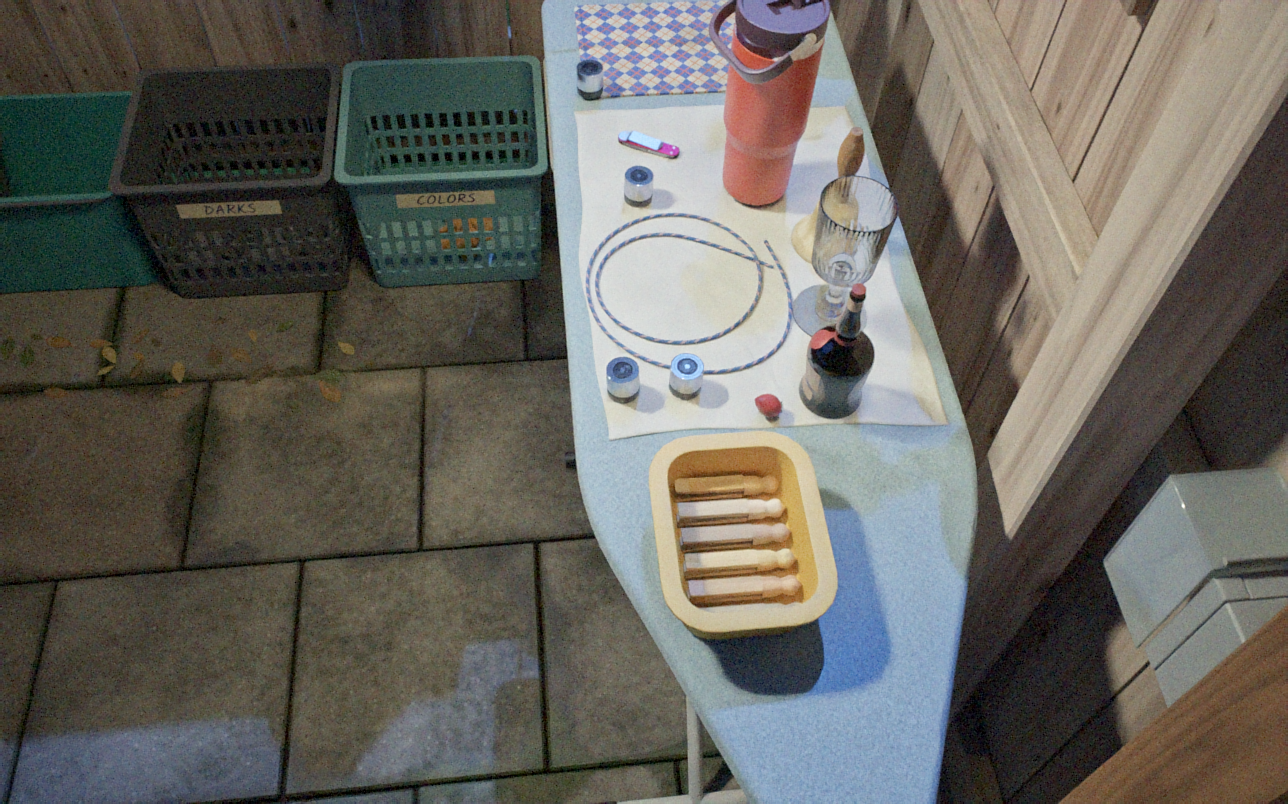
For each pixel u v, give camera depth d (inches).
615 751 68.86
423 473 80.73
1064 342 35.86
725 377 43.24
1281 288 32.74
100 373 83.63
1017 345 51.34
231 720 68.83
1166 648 31.45
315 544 76.22
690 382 41.59
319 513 77.65
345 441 81.24
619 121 51.70
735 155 46.71
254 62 87.57
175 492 78.06
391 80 88.22
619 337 44.11
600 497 39.83
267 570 74.89
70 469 78.74
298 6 84.06
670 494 39.27
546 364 86.24
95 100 86.58
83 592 73.33
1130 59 40.38
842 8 76.16
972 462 41.56
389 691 70.38
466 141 93.78
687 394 42.20
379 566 75.45
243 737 68.25
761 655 36.59
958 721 58.72
